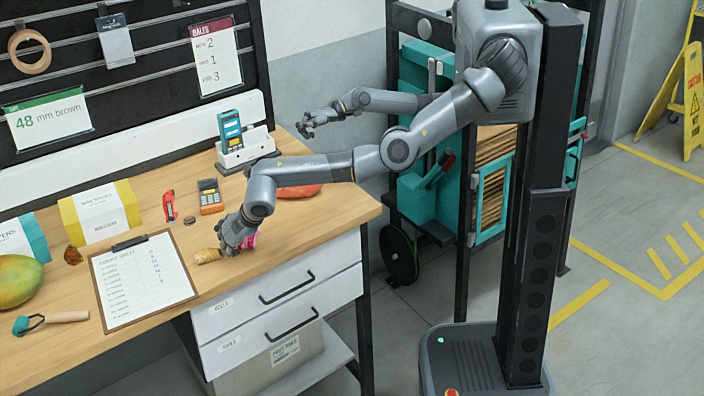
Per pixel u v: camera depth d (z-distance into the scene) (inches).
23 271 55.42
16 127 65.13
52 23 63.57
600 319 102.05
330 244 66.35
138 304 56.05
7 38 61.56
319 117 72.59
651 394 88.97
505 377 79.61
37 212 70.50
